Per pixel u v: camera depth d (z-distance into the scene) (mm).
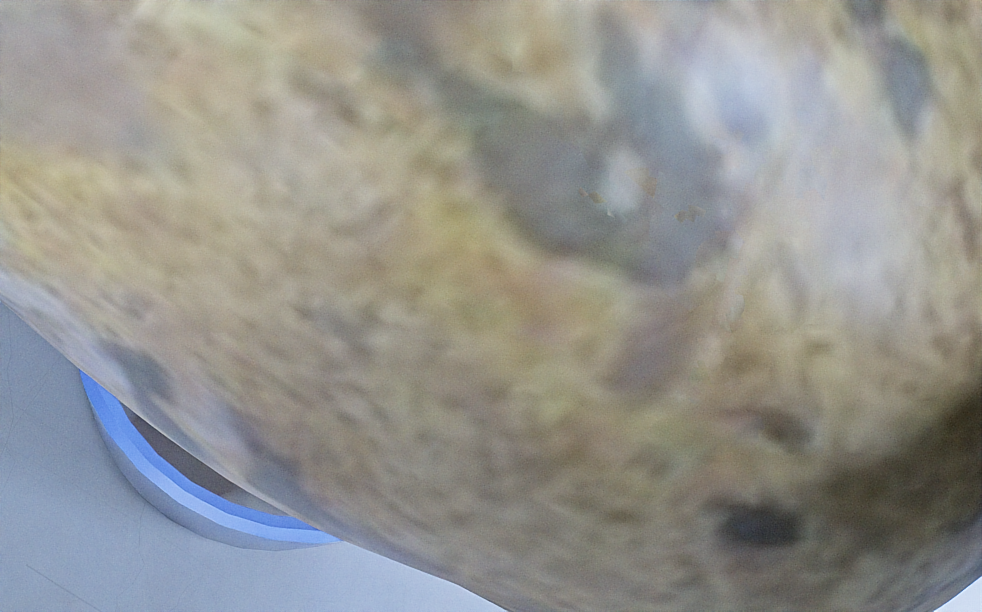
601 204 93
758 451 99
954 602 459
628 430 98
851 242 96
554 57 91
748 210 94
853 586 106
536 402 98
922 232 98
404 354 97
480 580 106
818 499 101
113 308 104
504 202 92
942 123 97
